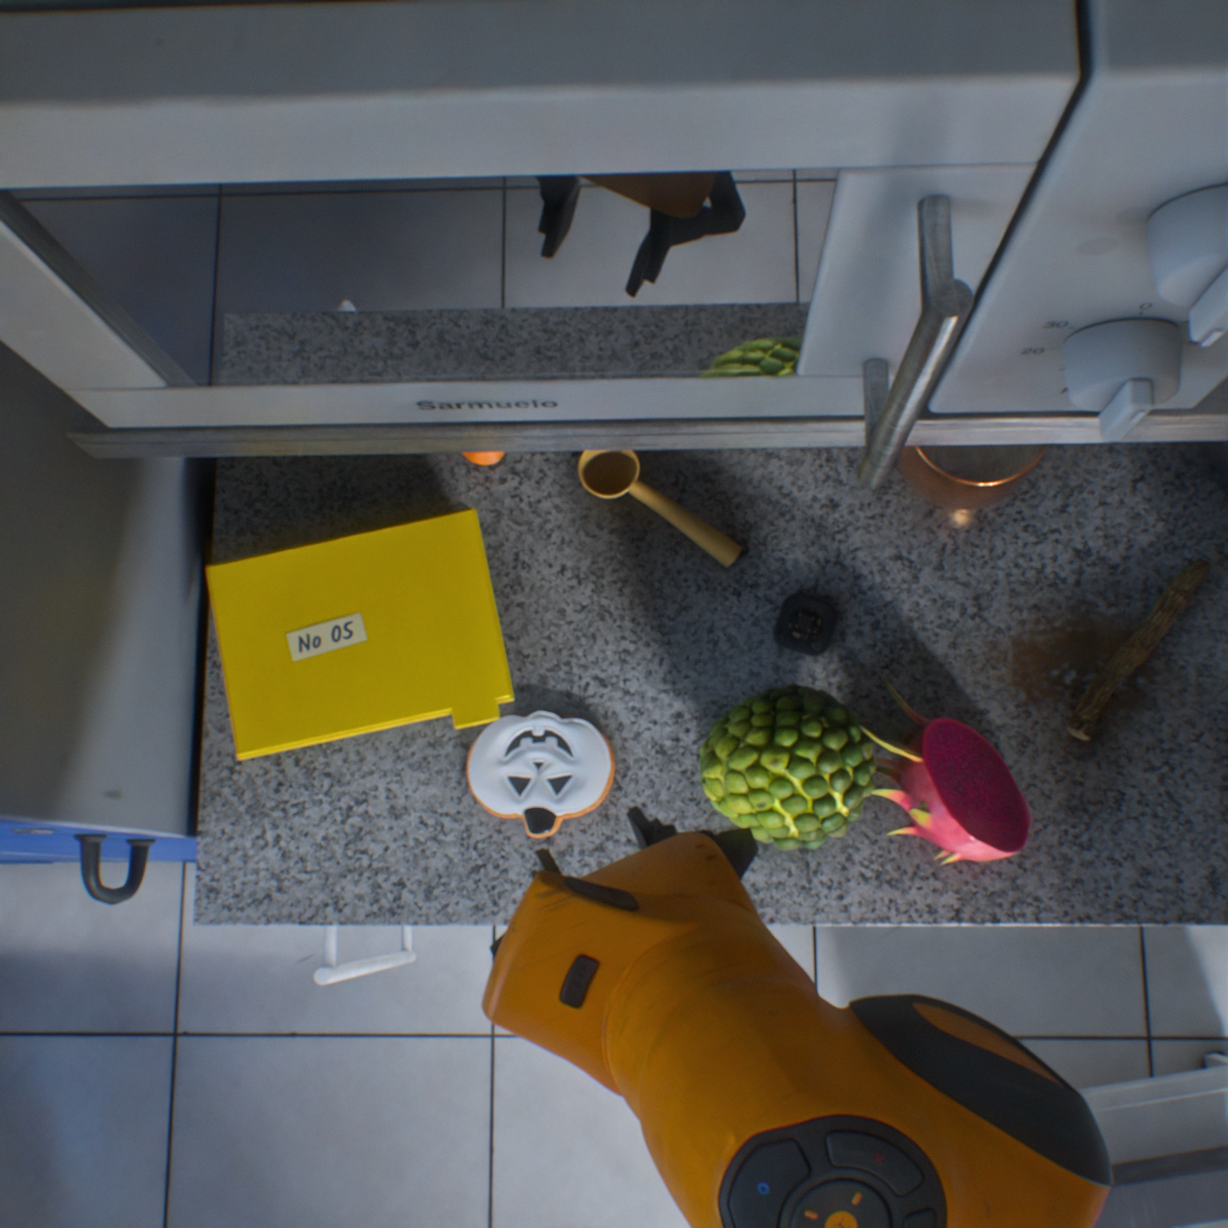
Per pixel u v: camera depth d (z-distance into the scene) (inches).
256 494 40.27
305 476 40.30
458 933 72.63
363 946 72.74
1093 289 18.71
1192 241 15.99
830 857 37.66
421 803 38.45
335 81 14.26
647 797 38.18
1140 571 38.65
